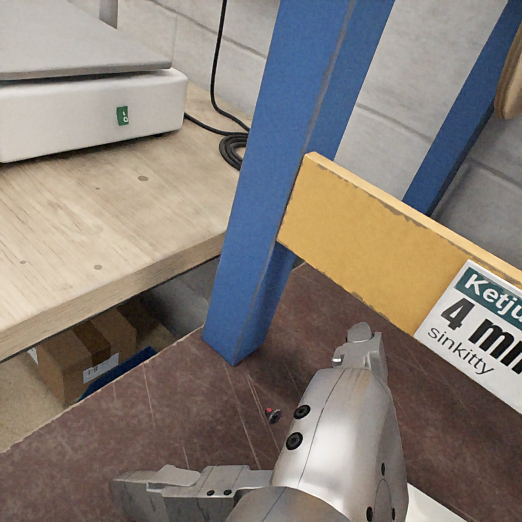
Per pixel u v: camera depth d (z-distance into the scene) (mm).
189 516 188
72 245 418
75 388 975
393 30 579
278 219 260
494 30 472
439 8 535
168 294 1214
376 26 210
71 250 412
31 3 600
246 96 779
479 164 571
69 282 381
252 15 709
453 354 215
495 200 575
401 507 197
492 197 576
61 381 923
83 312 393
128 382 321
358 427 173
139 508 208
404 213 207
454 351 214
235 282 310
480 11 509
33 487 255
